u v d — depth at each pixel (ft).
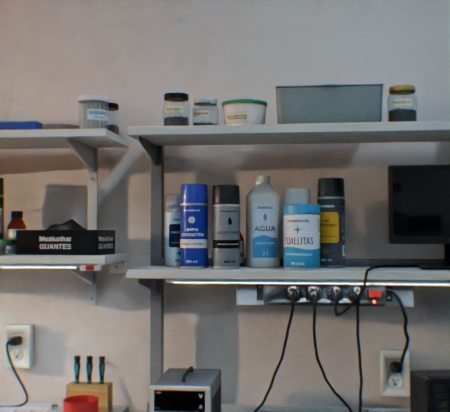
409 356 5.959
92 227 6.198
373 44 6.085
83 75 6.365
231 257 5.399
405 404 5.949
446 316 5.936
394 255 6.002
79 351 6.279
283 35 6.175
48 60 6.407
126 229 6.271
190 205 5.441
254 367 6.101
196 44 6.259
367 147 6.059
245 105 5.468
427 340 5.947
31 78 6.419
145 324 6.221
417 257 5.980
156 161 6.000
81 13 6.388
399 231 5.399
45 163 6.376
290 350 6.071
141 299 6.233
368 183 6.047
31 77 6.419
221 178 6.191
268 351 6.092
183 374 5.318
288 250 5.332
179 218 5.743
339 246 5.570
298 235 5.289
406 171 5.409
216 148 6.206
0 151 6.428
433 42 6.028
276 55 6.175
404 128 5.127
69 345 6.291
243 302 5.410
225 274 5.236
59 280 6.323
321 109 5.263
